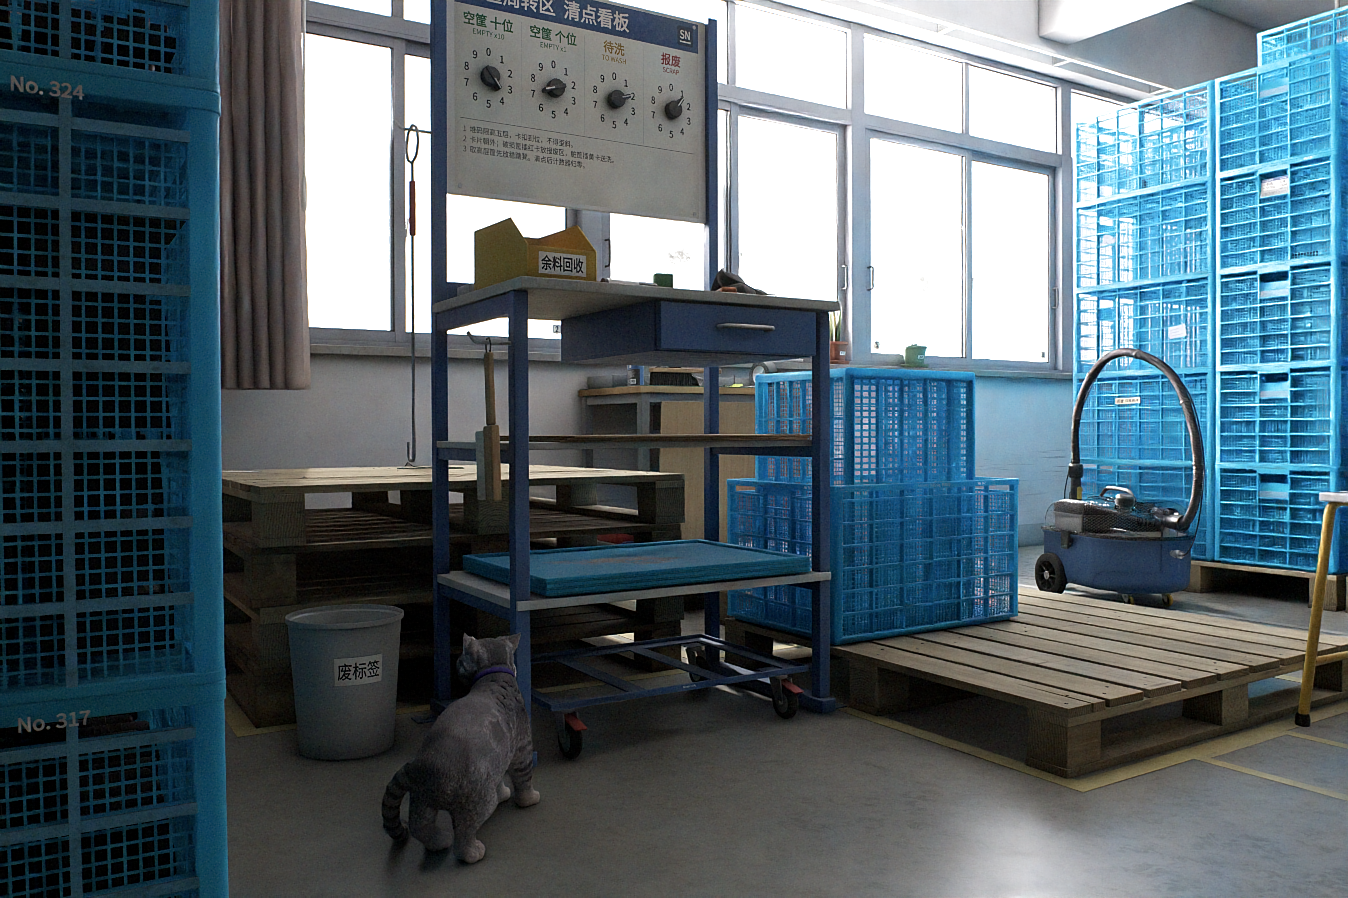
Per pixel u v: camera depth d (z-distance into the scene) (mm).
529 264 1947
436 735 1537
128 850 810
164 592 797
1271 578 4271
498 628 2518
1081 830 1647
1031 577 4471
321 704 2006
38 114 712
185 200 835
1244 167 3832
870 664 2336
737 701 2457
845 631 2475
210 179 772
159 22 999
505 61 2412
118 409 754
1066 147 5961
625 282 2092
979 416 5448
